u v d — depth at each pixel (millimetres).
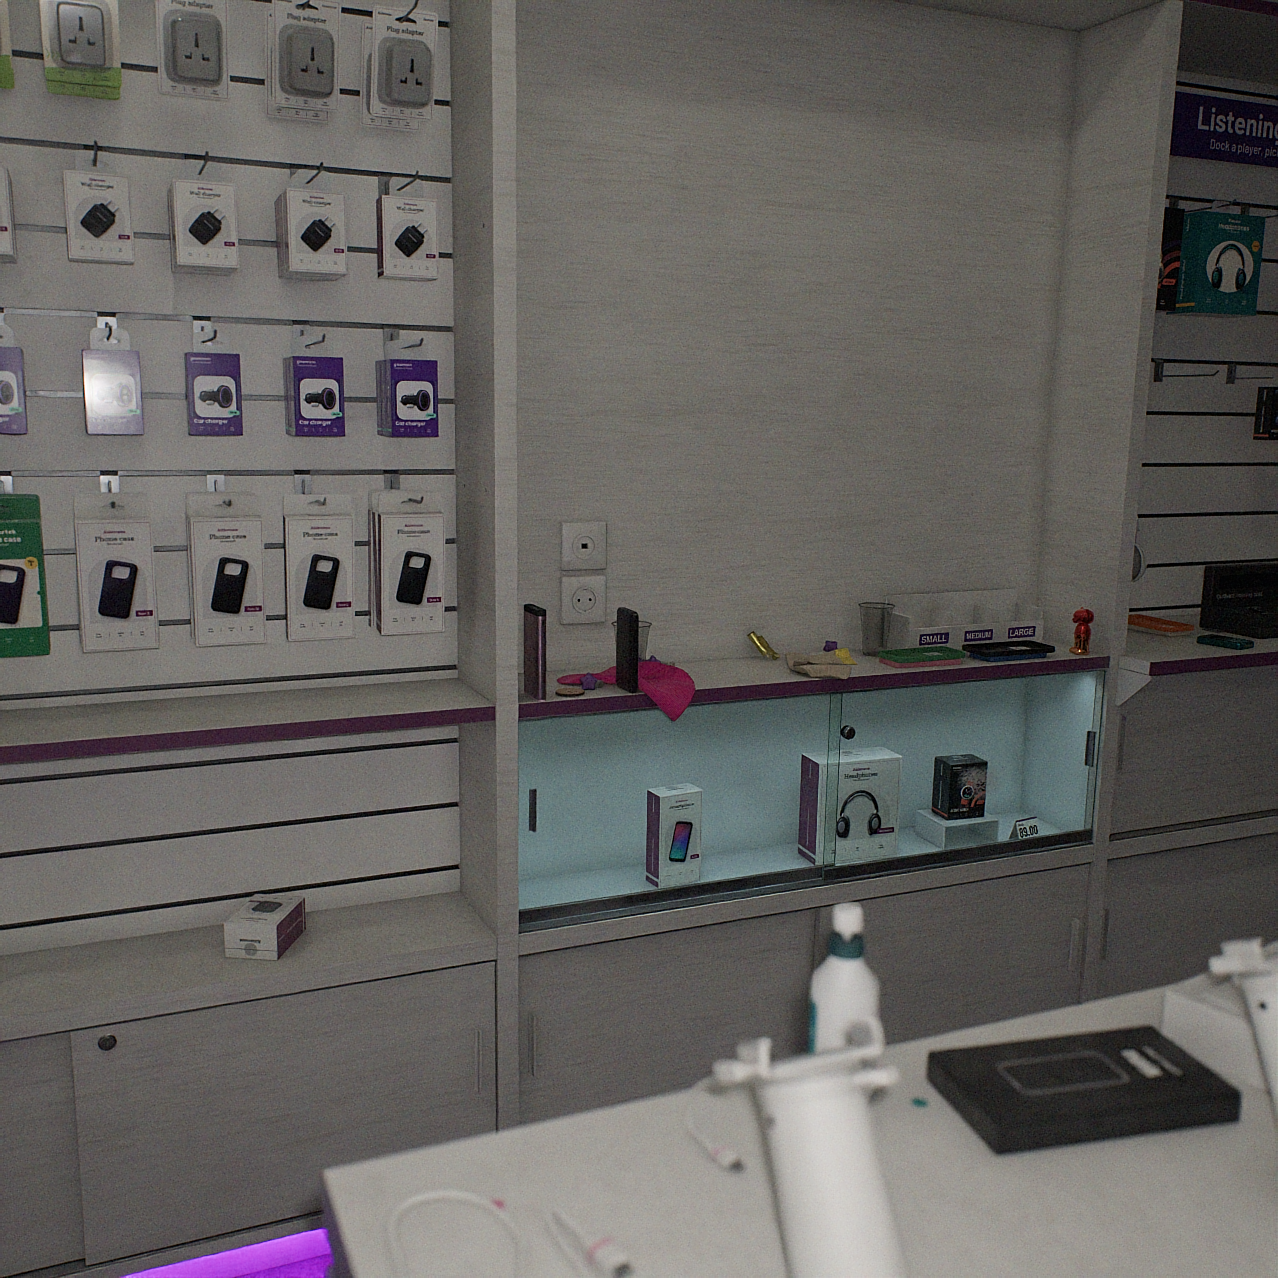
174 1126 1876
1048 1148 819
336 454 2010
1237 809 2697
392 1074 2002
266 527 1986
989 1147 818
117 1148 1848
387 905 2154
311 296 1954
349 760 2105
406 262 1849
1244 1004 961
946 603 2524
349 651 2073
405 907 2146
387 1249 714
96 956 1941
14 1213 1826
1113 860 2578
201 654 1981
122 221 1702
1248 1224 748
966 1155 812
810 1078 633
